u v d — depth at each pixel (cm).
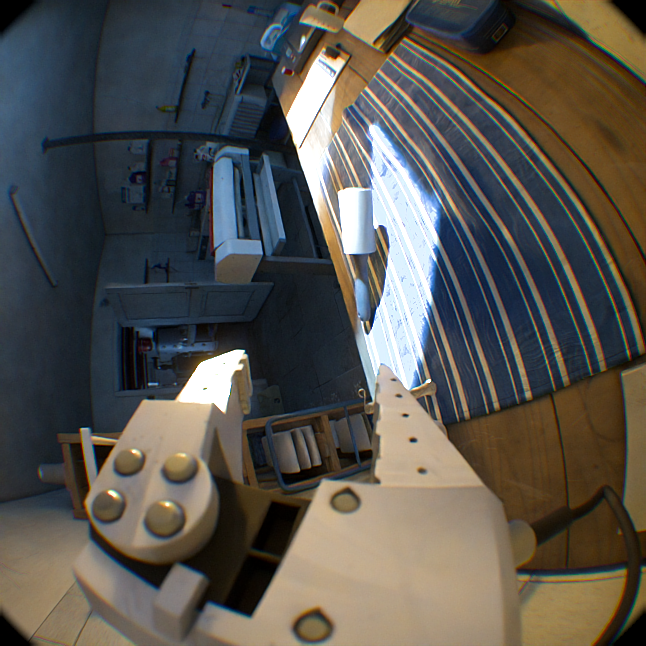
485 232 28.5
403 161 39.2
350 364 212.8
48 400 149.0
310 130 65.6
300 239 278.2
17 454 82.6
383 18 31.0
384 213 44.5
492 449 28.5
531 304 24.7
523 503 23.1
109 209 313.1
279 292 331.9
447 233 34.1
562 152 17.9
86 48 84.8
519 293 25.9
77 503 70.2
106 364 292.9
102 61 121.2
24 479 80.5
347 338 214.9
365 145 45.5
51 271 161.3
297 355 295.1
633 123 8.4
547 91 16.2
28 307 127.2
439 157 31.7
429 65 29.7
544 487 21.1
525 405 25.2
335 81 52.8
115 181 276.2
